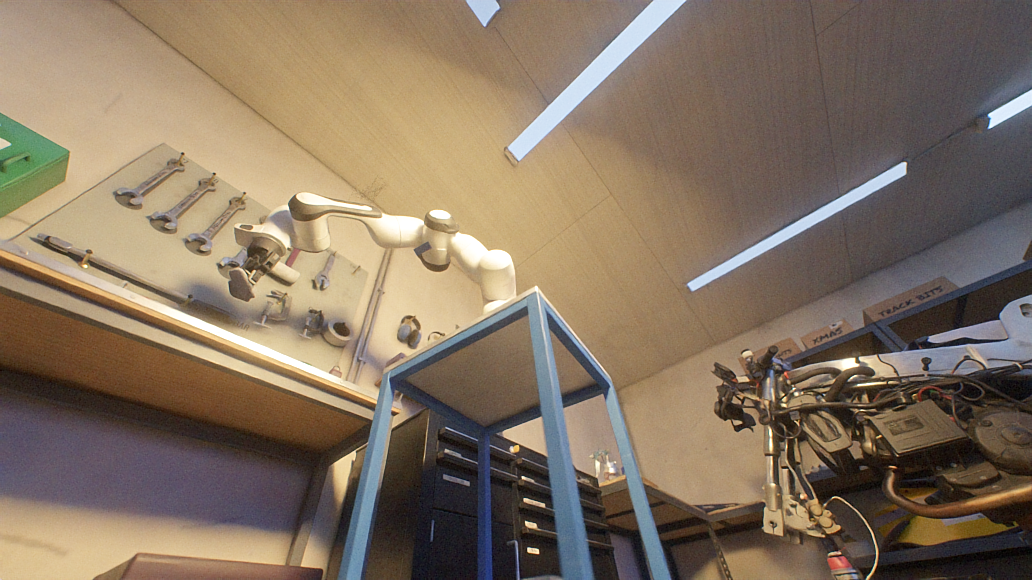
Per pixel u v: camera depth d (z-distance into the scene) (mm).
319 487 1191
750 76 1915
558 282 2938
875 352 2694
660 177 2311
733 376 1732
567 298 3083
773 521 1360
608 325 3386
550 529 1306
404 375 802
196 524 967
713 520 2514
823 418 1450
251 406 1009
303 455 1206
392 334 1876
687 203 2464
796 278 3070
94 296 683
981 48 1883
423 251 1231
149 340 726
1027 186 2527
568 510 412
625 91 1932
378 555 964
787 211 2561
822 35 1799
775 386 1585
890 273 2982
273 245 984
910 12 1751
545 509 1289
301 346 1413
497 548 1073
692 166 2268
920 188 2487
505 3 1637
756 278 3041
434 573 883
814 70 1912
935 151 2292
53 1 1354
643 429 3829
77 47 1339
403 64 1784
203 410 1009
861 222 2673
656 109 2008
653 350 3732
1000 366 1123
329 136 2011
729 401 1553
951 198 2563
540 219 2489
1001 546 1697
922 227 2743
